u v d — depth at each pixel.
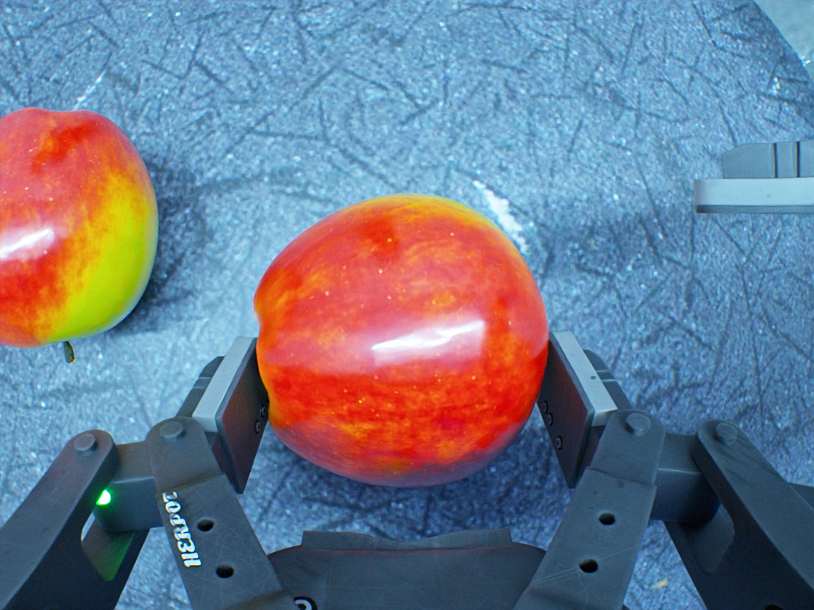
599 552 0.055
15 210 0.095
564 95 0.181
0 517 0.159
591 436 0.094
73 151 0.107
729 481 0.069
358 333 0.099
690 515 0.082
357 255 0.105
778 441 0.182
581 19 0.183
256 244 0.171
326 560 0.064
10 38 0.167
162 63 0.171
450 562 0.063
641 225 0.181
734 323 0.182
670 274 0.181
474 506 0.173
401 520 0.171
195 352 0.169
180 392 0.168
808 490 0.090
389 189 0.175
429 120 0.177
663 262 0.181
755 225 0.185
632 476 0.074
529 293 0.108
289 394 0.107
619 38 0.184
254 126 0.173
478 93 0.178
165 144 0.170
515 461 0.174
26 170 0.098
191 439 0.086
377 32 0.177
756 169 0.075
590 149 0.181
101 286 0.115
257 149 0.173
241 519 0.063
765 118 0.188
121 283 0.122
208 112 0.172
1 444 0.161
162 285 0.169
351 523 0.170
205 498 0.066
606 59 0.183
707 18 0.189
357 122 0.175
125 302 0.128
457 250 0.103
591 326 0.178
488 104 0.179
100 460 0.078
